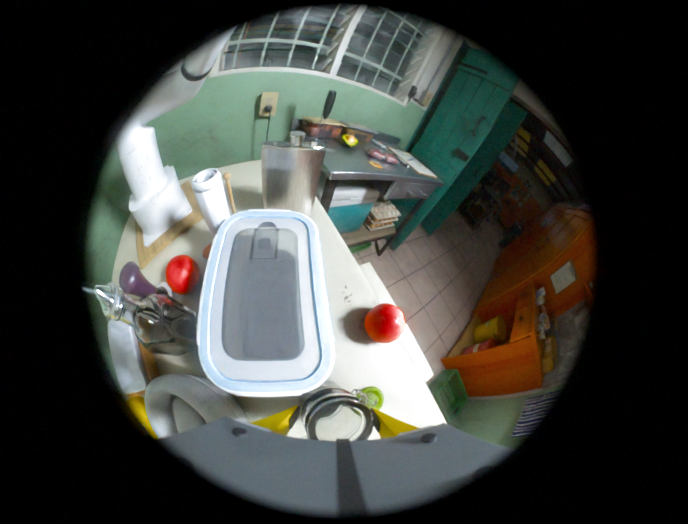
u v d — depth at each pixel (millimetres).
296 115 544
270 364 106
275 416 69
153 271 151
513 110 382
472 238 2479
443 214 1631
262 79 310
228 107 347
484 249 2481
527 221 3523
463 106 504
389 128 806
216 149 479
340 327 215
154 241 164
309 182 234
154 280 147
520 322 574
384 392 176
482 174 1049
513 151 2674
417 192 755
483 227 3201
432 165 911
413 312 1262
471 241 2387
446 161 821
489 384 629
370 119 708
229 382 84
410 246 1691
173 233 188
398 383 187
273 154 173
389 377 190
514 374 455
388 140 881
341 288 247
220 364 90
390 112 691
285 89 401
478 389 712
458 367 910
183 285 143
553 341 292
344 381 175
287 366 109
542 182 2070
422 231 1933
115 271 96
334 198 706
